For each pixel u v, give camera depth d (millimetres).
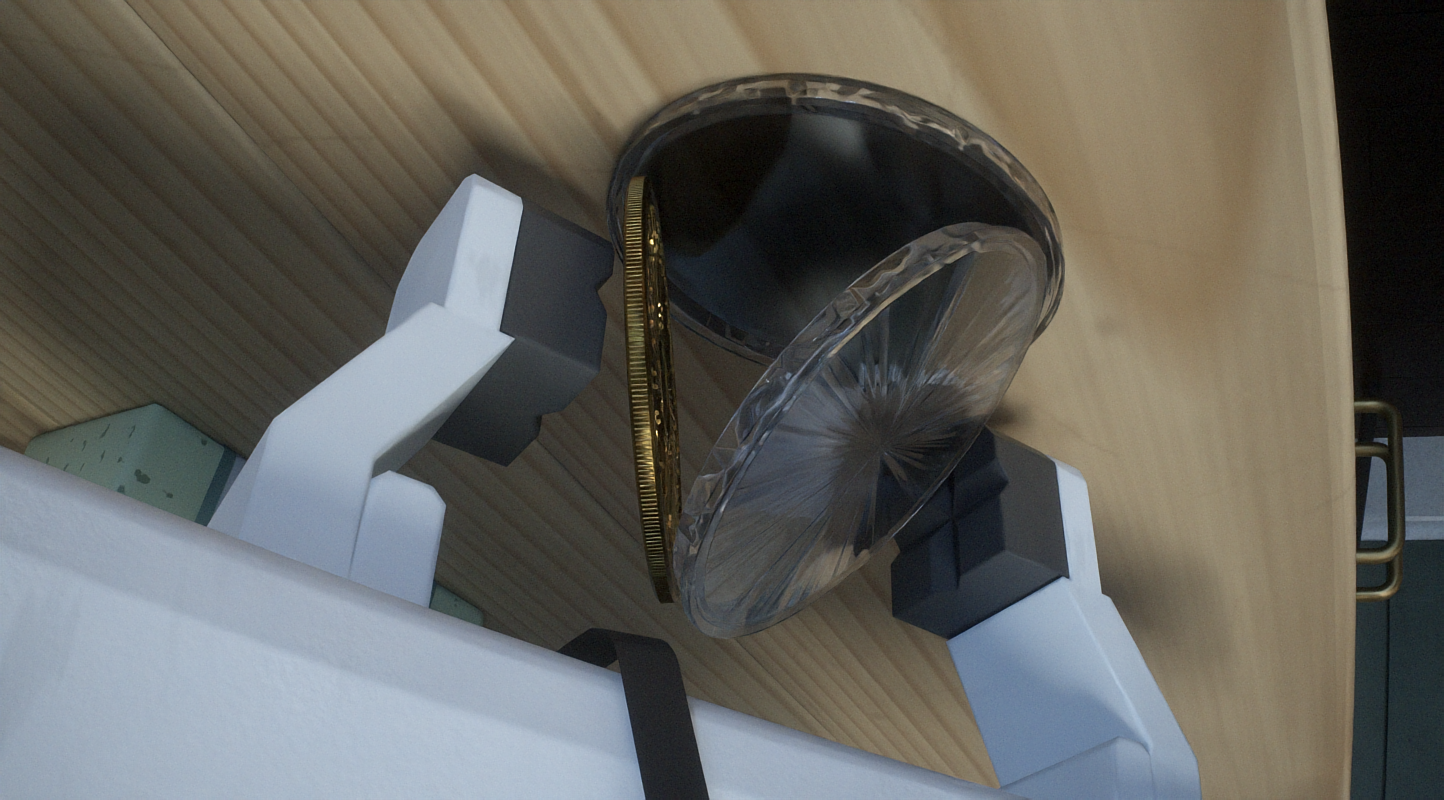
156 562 70
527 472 201
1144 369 141
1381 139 1277
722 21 111
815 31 110
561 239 115
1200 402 143
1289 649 195
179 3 124
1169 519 168
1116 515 170
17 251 179
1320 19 95
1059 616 133
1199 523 167
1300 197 112
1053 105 111
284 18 123
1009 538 131
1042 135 114
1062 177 118
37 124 149
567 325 110
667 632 249
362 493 89
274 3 121
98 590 67
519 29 118
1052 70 107
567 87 123
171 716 66
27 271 184
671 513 122
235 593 72
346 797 70
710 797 83
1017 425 157
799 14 109
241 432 216
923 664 233
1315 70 99
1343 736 222
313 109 135
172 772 65
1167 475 158
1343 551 164
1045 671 134
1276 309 126
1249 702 217
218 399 206
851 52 111
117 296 183
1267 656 199
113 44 132
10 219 171
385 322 171
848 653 237
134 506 72
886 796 93
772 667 253
